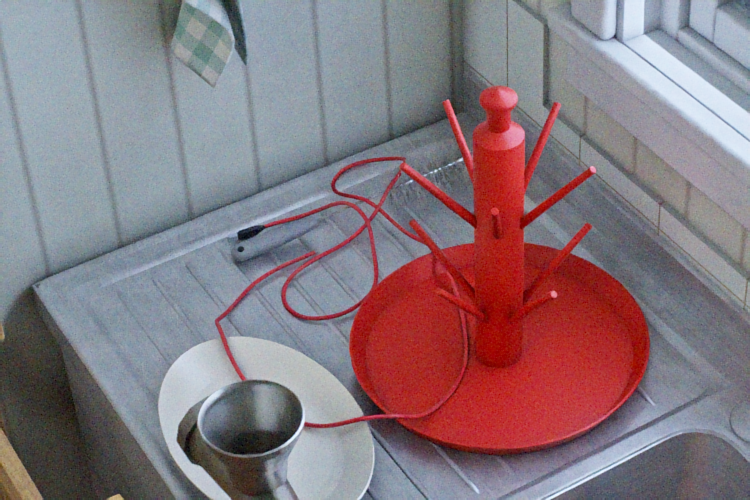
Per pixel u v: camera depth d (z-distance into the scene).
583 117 2.028
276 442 1.581
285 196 2.142
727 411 1.830
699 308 1.925
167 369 1.927
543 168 2.127
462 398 1.863
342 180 2.161
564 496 1.765
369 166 2.180
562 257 1.843
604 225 2.046
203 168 2.097
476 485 1.777
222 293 2.020
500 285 1.819
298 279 2.033
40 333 2.102
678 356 1.906
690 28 1.878
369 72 2.152
